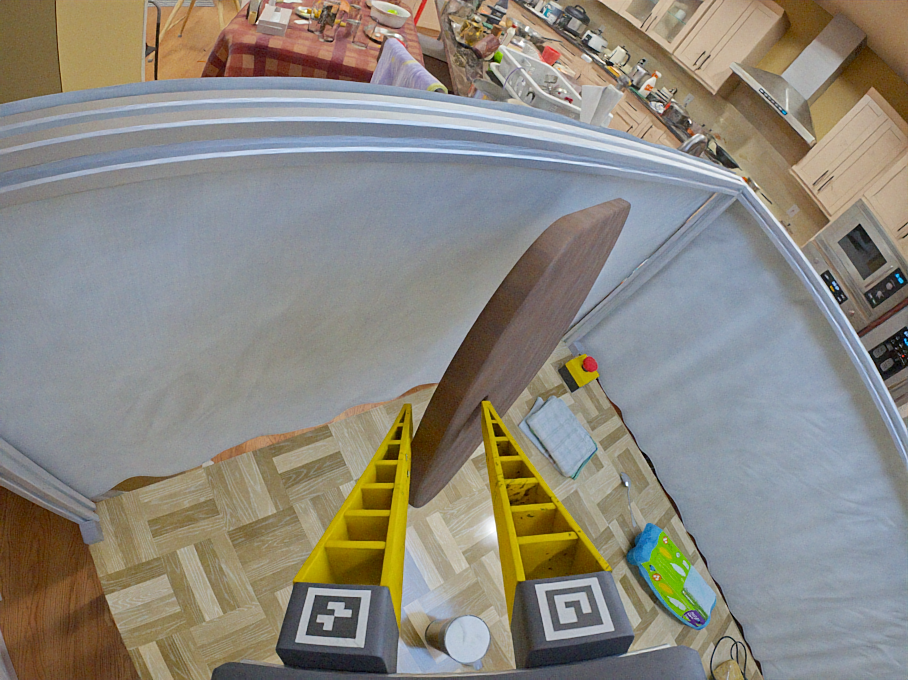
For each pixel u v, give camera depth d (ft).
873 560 1.871
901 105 6.084
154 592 1.494
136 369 1.036
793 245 2.029
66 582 2.657
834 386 2.073
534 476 0.503
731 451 2.739
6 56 0.436
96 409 1.085
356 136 0.688
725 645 2.627
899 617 1.636
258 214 0.870
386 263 1.305
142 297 0.841
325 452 2.281
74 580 2.713
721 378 2.709
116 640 2.632
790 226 9.610
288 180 0.836
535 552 0.404
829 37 6.502
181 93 0.494
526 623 0.308
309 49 4.714
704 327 2.738
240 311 1.136
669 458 3.221
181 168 0.524
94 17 0.558
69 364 0.855
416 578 2.107
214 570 1.689
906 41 4.280
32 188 0.381
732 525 2.812
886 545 1.794
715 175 1.765
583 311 3.365
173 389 1.234
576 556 0.405
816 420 2.186
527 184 1.318
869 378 1.799
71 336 0.783
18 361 0.738
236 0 7.239
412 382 2.612
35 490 0.975
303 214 0.950
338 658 0.282
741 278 2.458
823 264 7.702
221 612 1.596
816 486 2.211
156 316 0.923
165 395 1.231
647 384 3.243
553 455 2.856
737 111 9.820
